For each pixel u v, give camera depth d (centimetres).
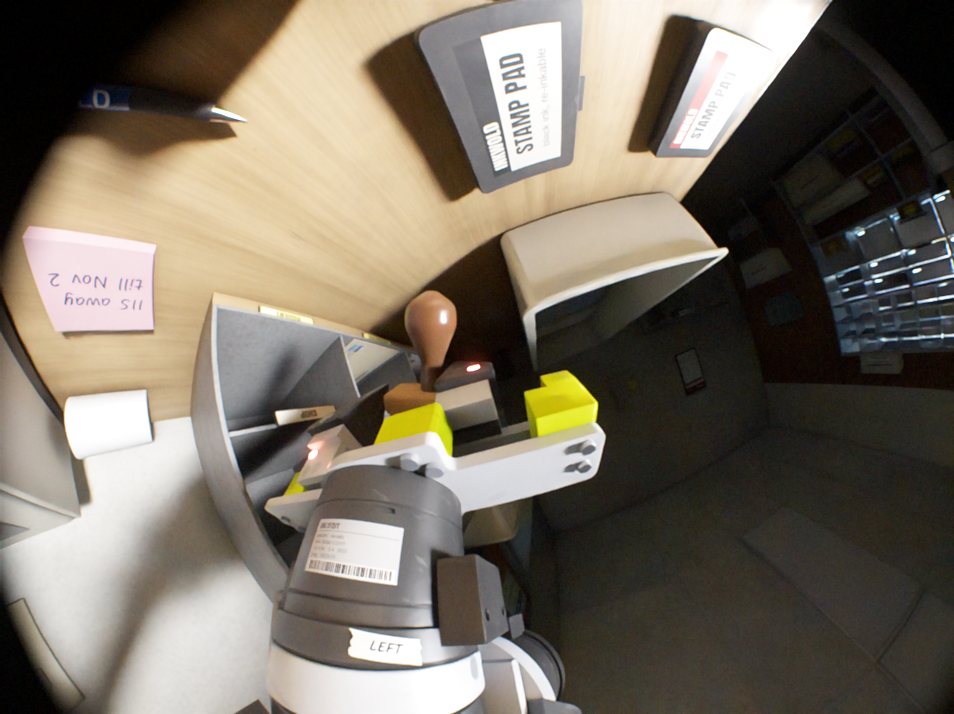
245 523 7.2
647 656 63.4
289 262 8.6
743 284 132.4
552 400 6.3
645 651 66.9
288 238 6.9
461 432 8.0
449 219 13.6
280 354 14.7
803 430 109.6
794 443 112.2
